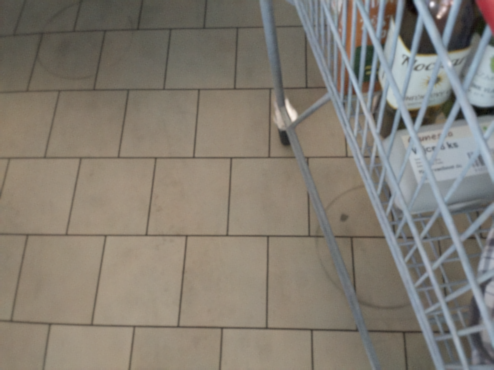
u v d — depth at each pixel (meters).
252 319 1.039
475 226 0.266
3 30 1.426
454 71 0.232
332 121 1.224
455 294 0.343
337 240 1.097
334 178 1.160
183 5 1.413
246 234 1.117
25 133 1.269
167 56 1.341
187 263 1.098
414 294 0.480
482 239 1.077
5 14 1.454
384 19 0.538
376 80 0.627
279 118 1.055
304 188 1.154
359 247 1.087
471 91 0.552
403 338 1.004
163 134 1.241
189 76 1.309
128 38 1.376
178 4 1.415
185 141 1.229
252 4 1.397
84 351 1.035
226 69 1.311
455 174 0.506
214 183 1.175
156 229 1.137
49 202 1.183
